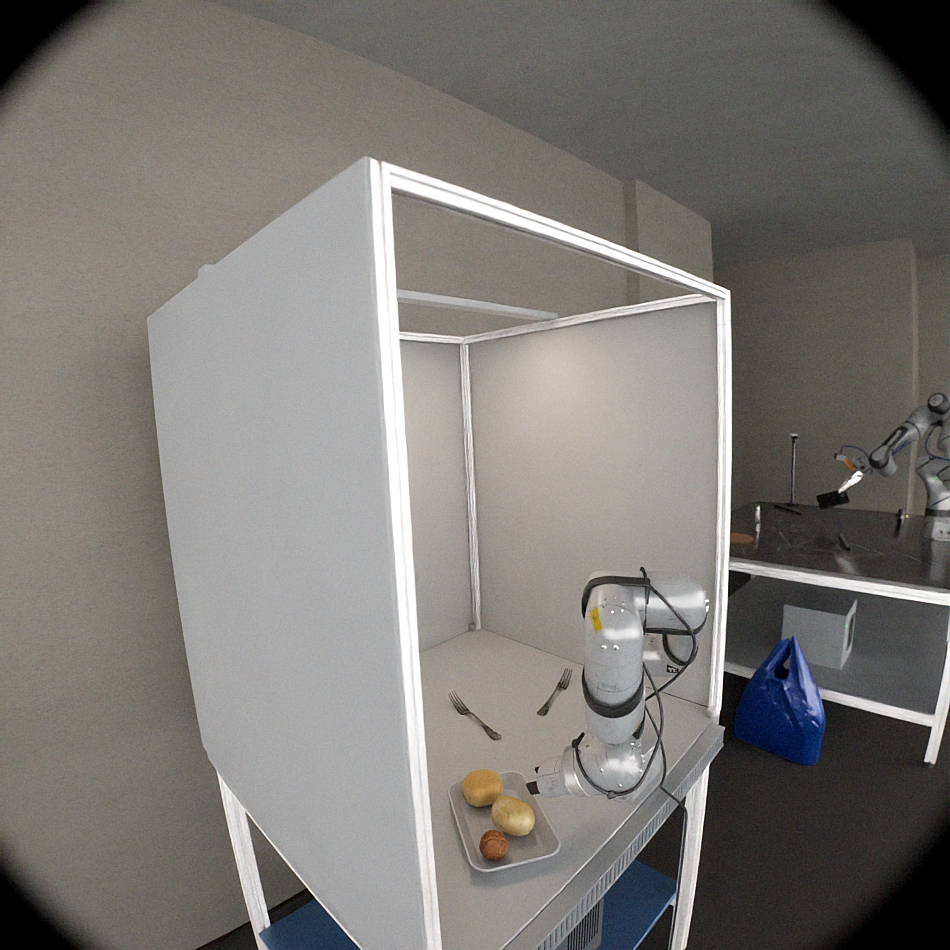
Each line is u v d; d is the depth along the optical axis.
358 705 0.531
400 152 1.586
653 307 1.095
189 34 1.124
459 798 0.895
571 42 1.428
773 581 3.299
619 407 1.205
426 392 1.453
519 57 1.501
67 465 1.051
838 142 1.966
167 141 1.129
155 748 1.197
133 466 1.145
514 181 1.951
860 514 2.864
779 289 3.895
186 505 0.890
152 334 0.936
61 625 1.054
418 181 0.453
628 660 0.663
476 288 1.847
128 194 1.086
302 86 1.345
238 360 0.644
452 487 1.544
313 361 0.509
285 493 0.591
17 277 0.955
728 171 2.337
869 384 3.528
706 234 3.044
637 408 1.174
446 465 1.522
